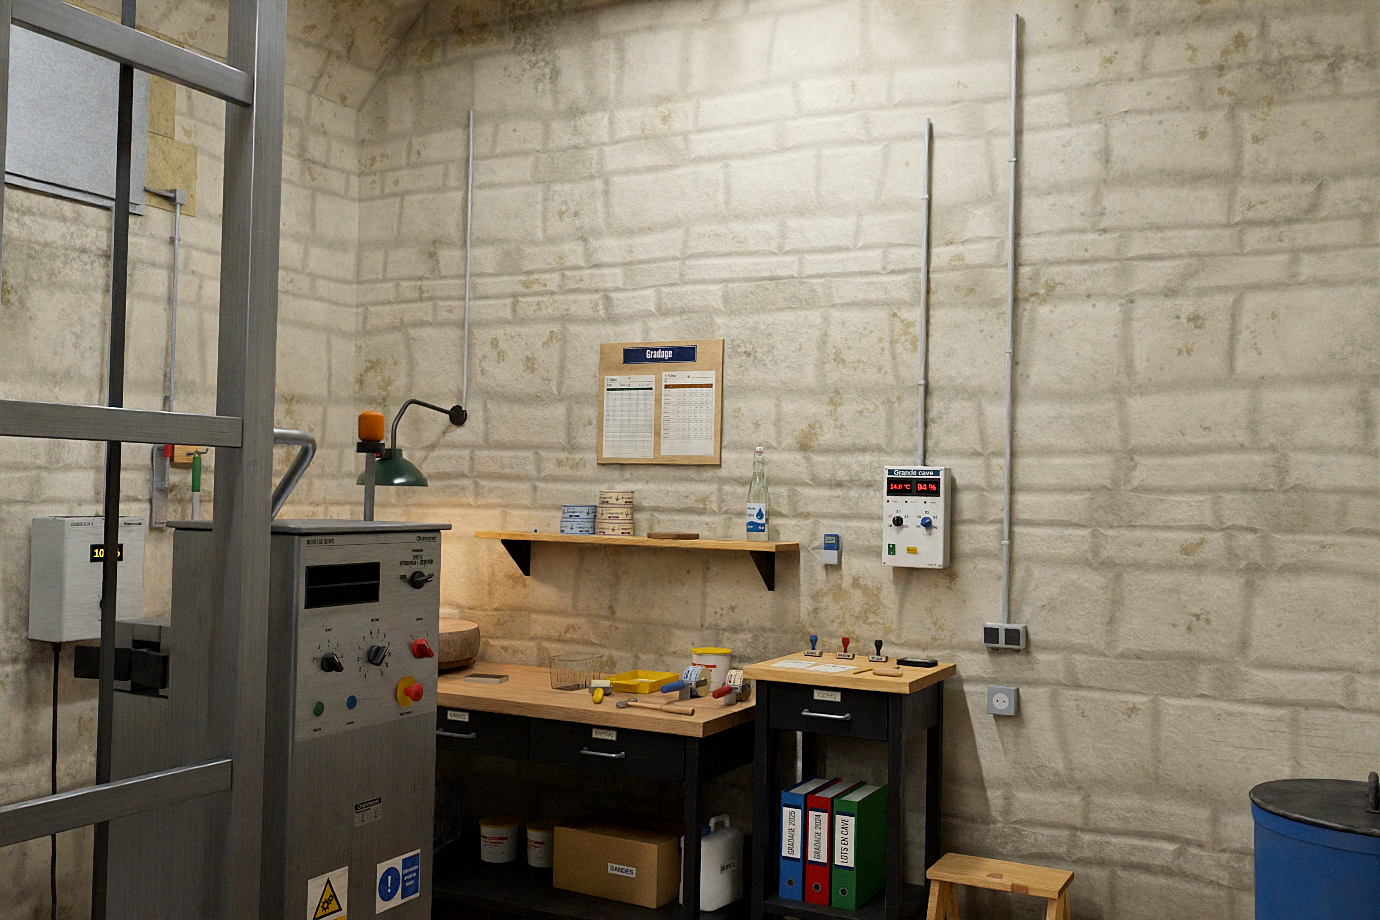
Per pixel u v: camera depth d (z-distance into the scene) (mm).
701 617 4523
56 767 4092
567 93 4848
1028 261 4033
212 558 2570
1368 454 3585
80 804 2225
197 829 2760
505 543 4715
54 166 4014
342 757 2780
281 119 2618
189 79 2418
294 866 2656
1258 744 3693
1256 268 3736
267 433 2593
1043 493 3988
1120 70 3925
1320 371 3647
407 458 5143
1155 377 3849
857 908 3815
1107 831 3873
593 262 4768
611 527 4504
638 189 4692
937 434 4152
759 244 4457
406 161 5189
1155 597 3827
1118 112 3925
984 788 4047
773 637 4388
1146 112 3888
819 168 4366
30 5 2127
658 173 4654
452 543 5028
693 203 4581
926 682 3789
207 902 2547
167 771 2405
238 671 2532
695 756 3757
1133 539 3861
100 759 2306
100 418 2253
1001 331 4066
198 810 2760
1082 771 3909
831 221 4340
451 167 5086
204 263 4593
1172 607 3805
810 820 3872
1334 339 3633
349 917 2804
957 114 4149
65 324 4103
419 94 5172
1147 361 3861
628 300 4693
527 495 4874
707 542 4286
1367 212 3609
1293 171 3700
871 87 4287
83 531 3971
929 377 4169
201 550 2780
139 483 4359
